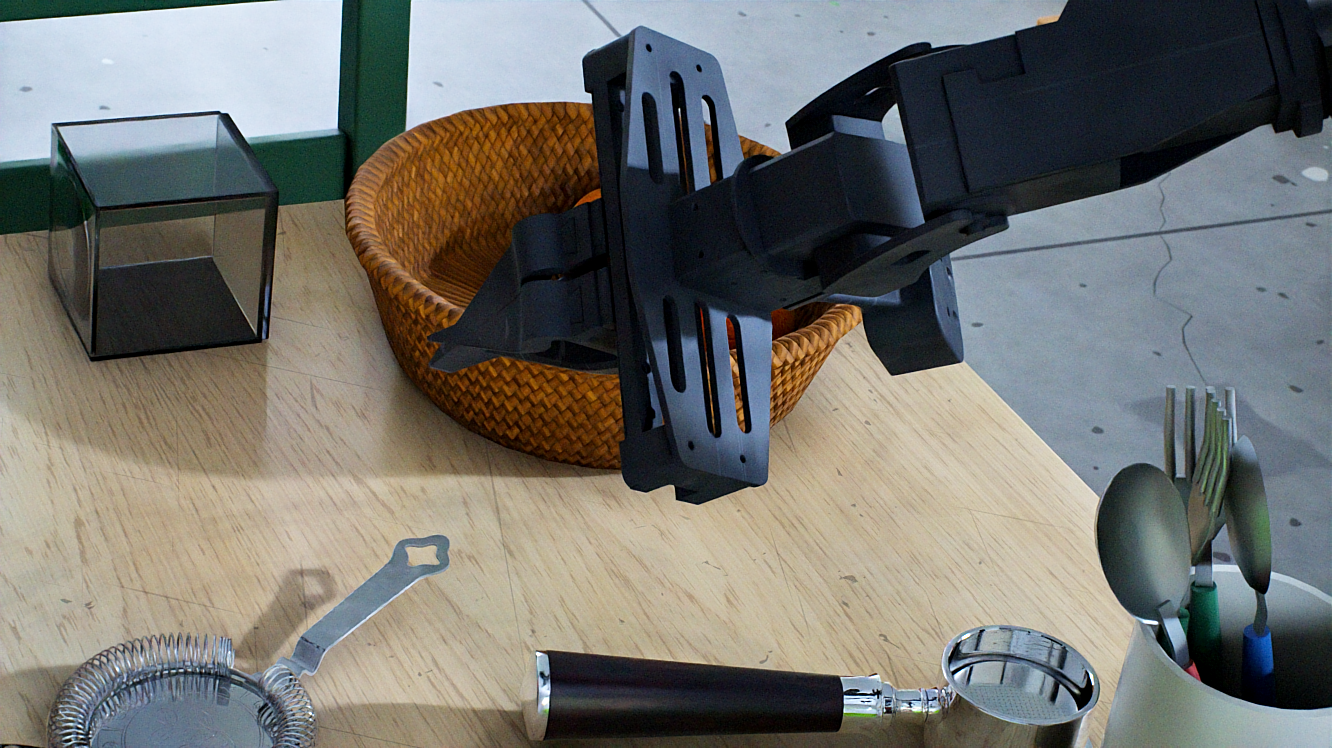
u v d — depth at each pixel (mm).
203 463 1147
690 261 869
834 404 1256
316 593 1083
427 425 1194
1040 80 802
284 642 1054
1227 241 3090
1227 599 1001
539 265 892
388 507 1139
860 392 1268
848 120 861
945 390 1280
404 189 1256
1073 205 3112
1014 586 1153
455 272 1278
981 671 1058
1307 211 3182
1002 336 2838
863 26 3449
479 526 1136
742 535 1157
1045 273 2966
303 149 1551
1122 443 2693
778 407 1193
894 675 1090
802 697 1021
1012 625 1064
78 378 1188
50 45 3095
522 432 1167
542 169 1310
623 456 863
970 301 2891
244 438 1167
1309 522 2619
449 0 3343
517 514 1147
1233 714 929
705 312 881
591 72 906
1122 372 2810
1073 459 2656
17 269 1256
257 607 1070
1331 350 2910
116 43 3122
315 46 3186
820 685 1026
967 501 1203
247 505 1126
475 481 1163
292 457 1160
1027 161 798
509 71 3201
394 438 1182
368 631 1067
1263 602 956
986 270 2954
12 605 1050
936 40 3444
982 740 1022
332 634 1042
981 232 815
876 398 1265
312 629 1043
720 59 3309
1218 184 3209
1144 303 2940
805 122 859
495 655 1065
